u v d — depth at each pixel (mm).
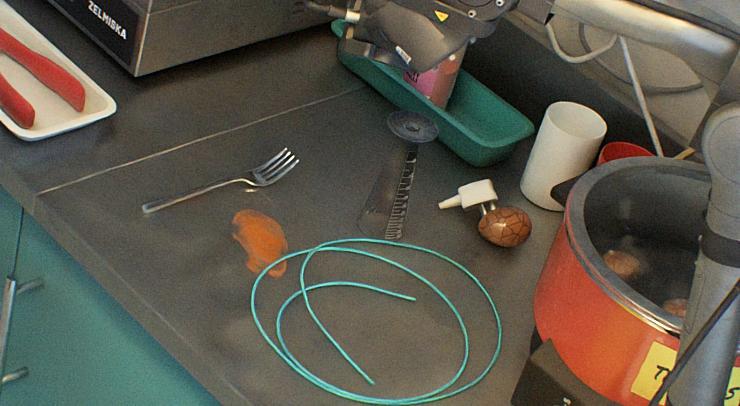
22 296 1781
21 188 1685
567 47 1944
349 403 1542
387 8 1251
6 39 1827
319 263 1693
